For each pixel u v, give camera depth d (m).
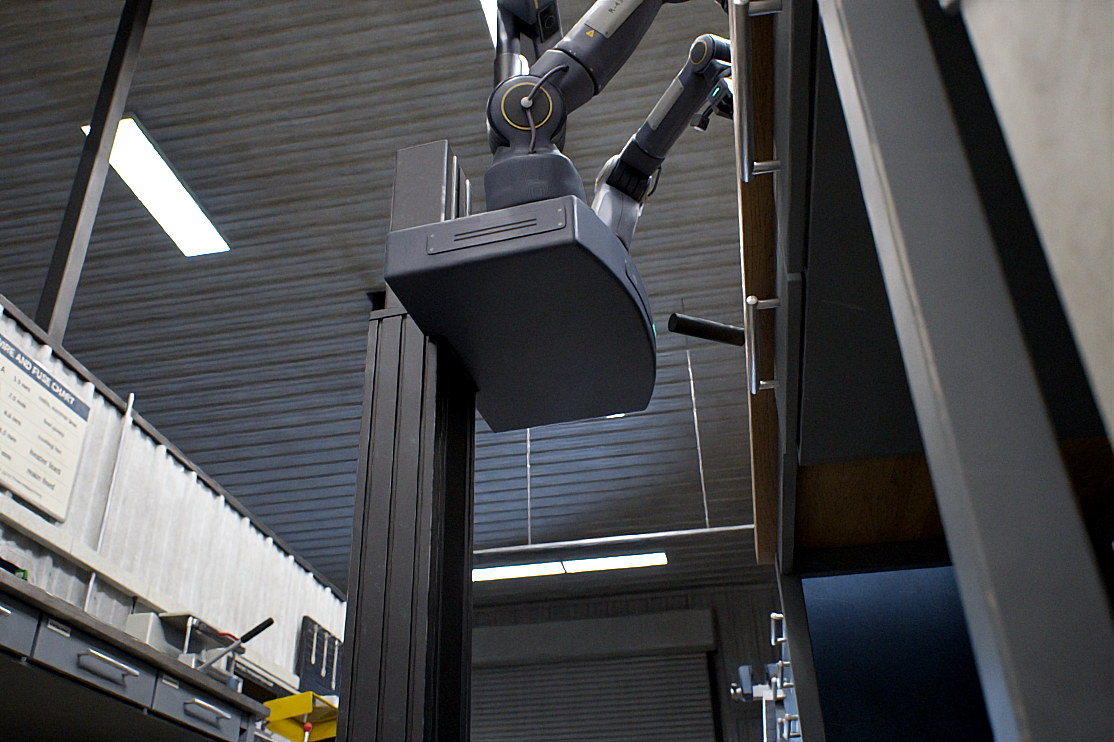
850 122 0.571
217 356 8.184
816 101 0.837
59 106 5.862
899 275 0.487
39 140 6.083
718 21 5.437
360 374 8.512
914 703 1.980
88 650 2.416
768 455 1.682
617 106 5.952
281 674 4.939
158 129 6.029
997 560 0.402
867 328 1.132
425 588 1.242
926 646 2.029
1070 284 0.336
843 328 1.131
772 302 1.197
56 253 3.767
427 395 1.386
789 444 1.408
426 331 1.418
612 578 12.991
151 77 5.689
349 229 6.872
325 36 5.468
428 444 1.346
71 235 3.800
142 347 8.083
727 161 6.374
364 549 1.299
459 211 1.641
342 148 6.195
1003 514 0.411
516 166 1.337
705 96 1.822
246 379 8.535
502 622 13.666
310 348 8.135
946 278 0.471
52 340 3.569
